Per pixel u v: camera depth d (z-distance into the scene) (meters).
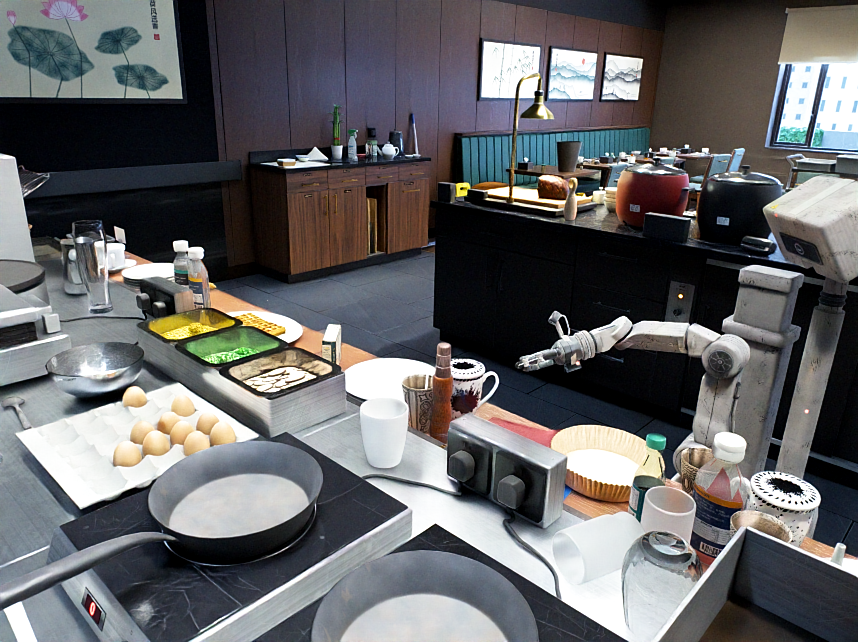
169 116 4.609
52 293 1.942
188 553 0.781
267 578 0.753
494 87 7.055
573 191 3.213
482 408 1.411
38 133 4.046
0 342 1.307
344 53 5.559
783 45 8.551
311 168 4.990
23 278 1.674
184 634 0.673
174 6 4.420
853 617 0.489
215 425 1.099
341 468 0.974
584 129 8.449
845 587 0.488
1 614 0.772
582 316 3.276
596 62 8.401
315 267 5.277
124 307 1.836
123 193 4.511
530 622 0.644
